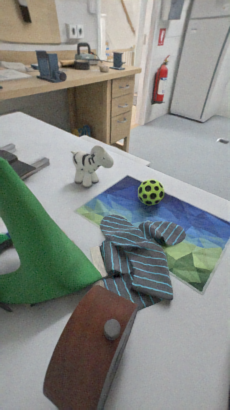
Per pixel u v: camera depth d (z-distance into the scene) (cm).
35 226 28.6
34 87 118.8
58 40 173.3
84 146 75.2
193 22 296.3
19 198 27.3
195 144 286.1
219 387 28.0
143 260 39.6
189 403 26.7
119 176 62.2
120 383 27.2
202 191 58.9
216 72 302.6
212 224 49.2
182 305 34.8
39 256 29.3
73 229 45.7
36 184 57.0
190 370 28.6
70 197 53.7
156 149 269.0
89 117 200.2
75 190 56.0
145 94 301.4
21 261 30.9
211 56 298.5
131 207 52.0
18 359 28.5
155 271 37.6
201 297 36.0
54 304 33.7
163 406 26.2
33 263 29.4
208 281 38.2
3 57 149.0
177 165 241.6
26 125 85.9
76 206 51.3
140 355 29.3
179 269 39.7
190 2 297.3
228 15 278.0
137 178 62.0
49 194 54.1
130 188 57.9
